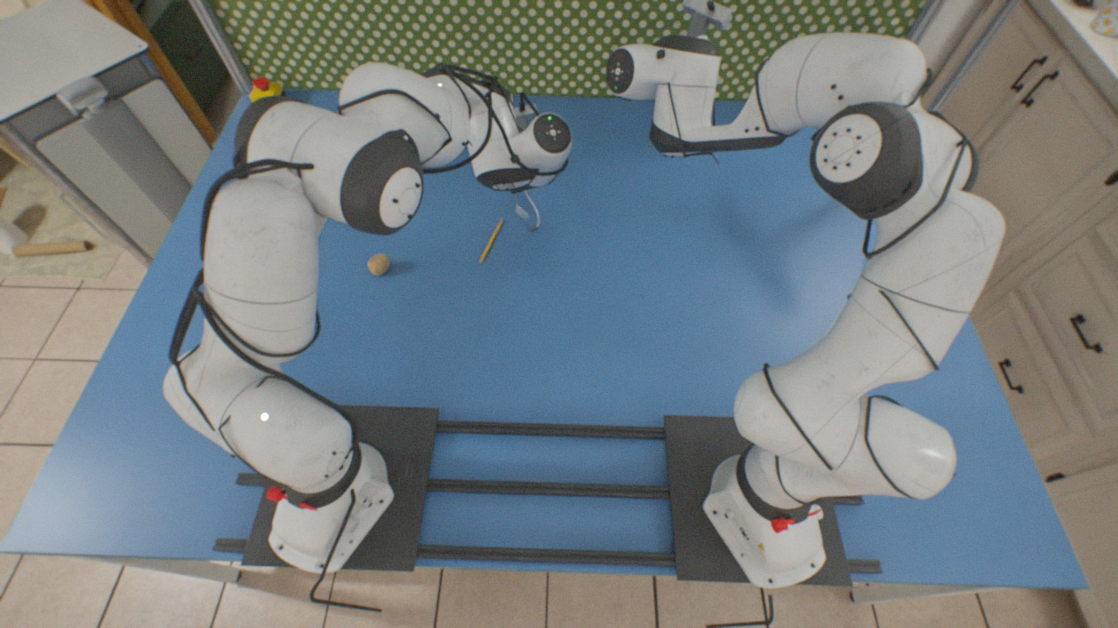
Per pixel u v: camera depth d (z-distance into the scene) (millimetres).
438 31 1410
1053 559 918
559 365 1105
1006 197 1703
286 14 1383
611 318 1166
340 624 1488
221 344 557
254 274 520
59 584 1534
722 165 1421
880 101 539
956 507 962
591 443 1018
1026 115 1630
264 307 540
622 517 948
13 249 2117
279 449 595
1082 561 1426
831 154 548
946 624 1501
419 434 997
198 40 2528
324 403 640
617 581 1551
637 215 1325
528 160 894
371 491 904
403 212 569
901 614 1513
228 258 512
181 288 1198
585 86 1538
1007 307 1680
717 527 908
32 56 1405
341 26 1406
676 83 834
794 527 823
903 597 1300
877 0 1309
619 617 1503
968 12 1863
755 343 1136
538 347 1127
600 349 1125
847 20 1353
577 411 1052
